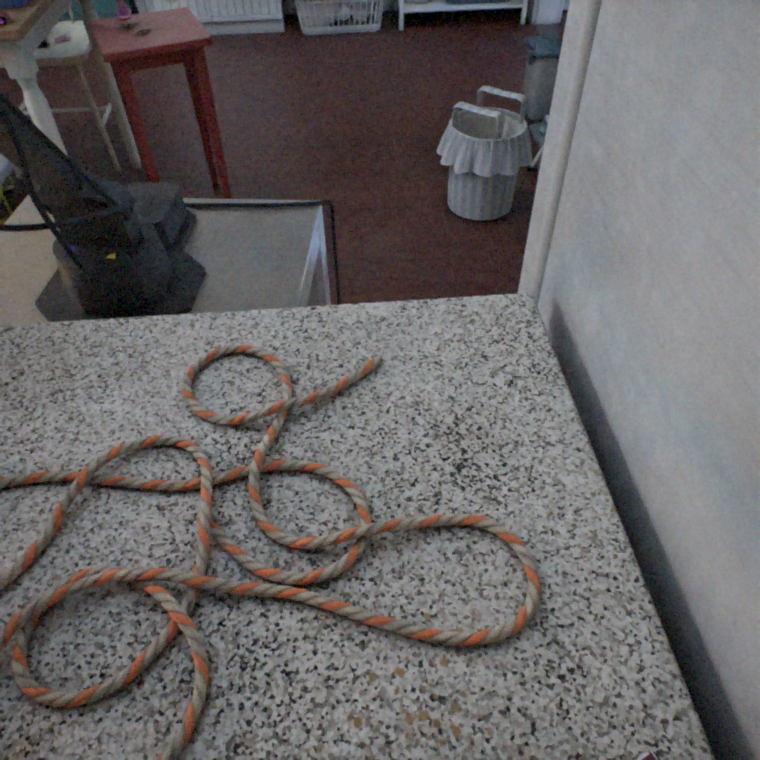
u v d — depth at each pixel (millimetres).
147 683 362
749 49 302
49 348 557
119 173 2642
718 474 350
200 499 446
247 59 3494
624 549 414
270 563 412
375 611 388
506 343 551
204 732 344
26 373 536
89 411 505
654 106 394
